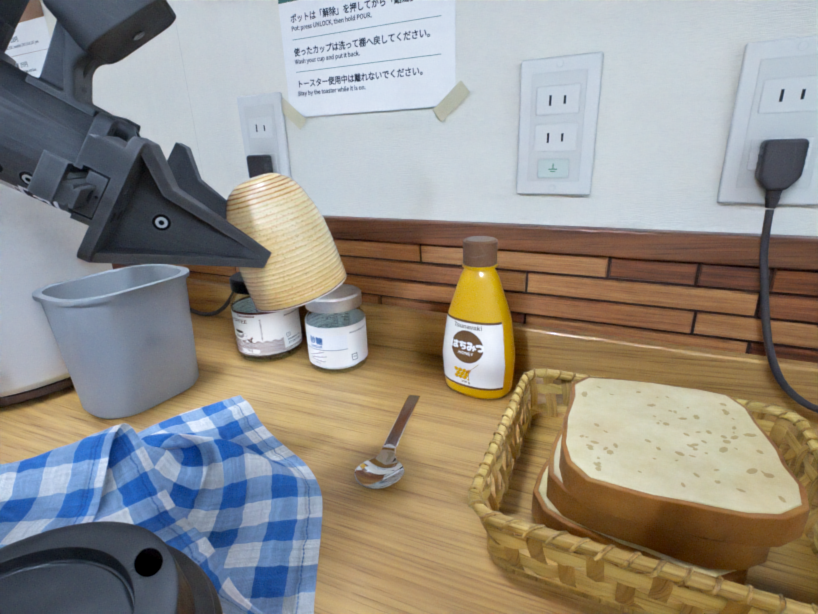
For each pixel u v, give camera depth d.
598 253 0.431
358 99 0.501
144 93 0.645
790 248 0.365
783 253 0.368
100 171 0.195
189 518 0.294
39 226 0.427
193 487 0.317
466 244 0.398
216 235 0.245
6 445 0.387
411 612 0.237
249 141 0.580
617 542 0.247
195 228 0.240
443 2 0.433
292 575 0.257
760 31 0.344
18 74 0.221
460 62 0.445
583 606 0.237
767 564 0.252
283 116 0.550
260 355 0.519
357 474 0.327
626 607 0.232
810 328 0.382
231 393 0.458
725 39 0.354
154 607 0.108
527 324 0.473
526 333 0.465
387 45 0.469
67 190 0.178
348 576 0.258
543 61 0.407
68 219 0.453
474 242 0.393
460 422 0.397
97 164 0.194
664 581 0.212
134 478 0.297
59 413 0.432
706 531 0.222
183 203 0.223
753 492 0.226
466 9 0.428
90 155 0.192
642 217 0.418
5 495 0.285
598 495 0.239
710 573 0.227
